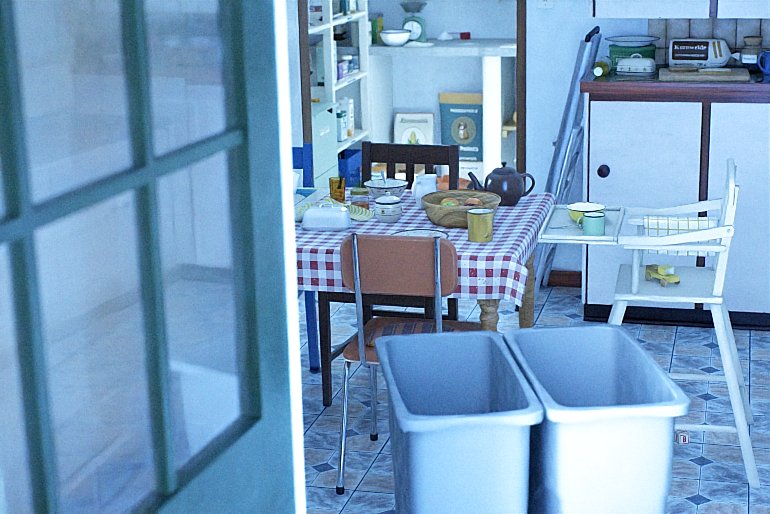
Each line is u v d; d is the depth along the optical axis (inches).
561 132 230.67
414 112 353.56
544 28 244.47
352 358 166.56
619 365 119.16
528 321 195.69
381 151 205.32
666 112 220.79
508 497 103.05
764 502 164.58
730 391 168.29
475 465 101.83
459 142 346.76
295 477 93.11
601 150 224.95
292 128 259.00
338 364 215.91
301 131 259.36
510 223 178.11
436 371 119.42
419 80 351.10
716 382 204.40
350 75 322.82
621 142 223.81
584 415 100.88
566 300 246.54
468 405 120.24
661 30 239.52
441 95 347.34
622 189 225.71
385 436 187.00
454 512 102.79
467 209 174.37
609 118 223.31
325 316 194.74
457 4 343.75
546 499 108.68
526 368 109.97
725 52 232.31
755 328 227.62
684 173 222.53
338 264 166.43
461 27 344.96
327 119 297.47
